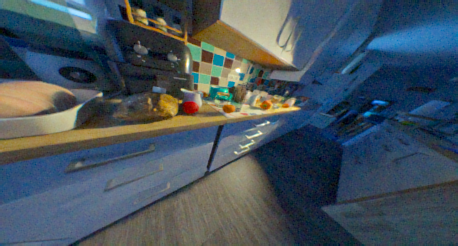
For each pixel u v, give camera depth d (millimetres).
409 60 2219
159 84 312
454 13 1076
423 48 1733
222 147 571
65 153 181
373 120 1801
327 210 733
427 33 1403
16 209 201
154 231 513
